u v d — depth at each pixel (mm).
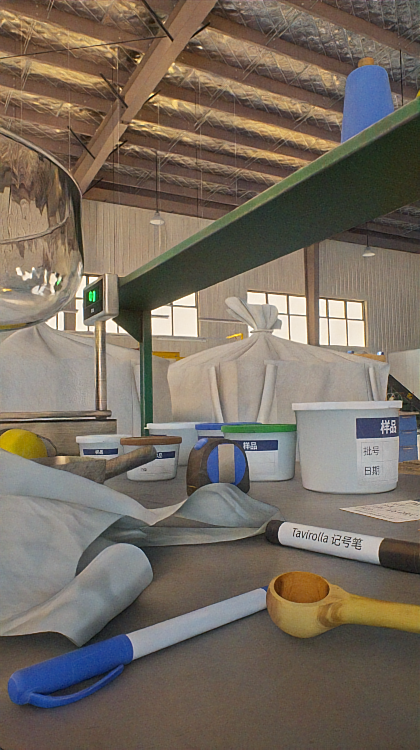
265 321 2857
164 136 15710
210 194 19465
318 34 11945
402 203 834
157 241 19253
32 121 14199
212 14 11230
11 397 1838
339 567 357
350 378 2553
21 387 1849
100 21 11288
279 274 21691
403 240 24956
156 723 184
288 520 509
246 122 15205
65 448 1153
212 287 20178
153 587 325
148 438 855
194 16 10032
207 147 16432
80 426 1171
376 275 24219
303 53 12332
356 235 23397
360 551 362
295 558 380
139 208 18984
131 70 12833
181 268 1189
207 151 16668
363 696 198
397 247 24628
